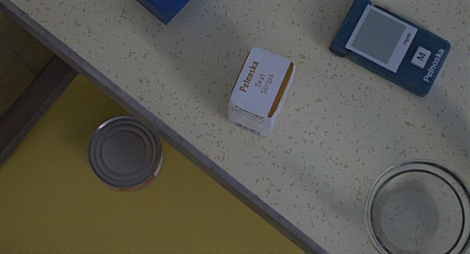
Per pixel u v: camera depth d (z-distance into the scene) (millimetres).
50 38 756
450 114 739
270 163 732
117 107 1039
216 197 1014
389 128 737
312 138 736
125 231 1007
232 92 663
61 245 1006
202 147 735
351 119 739
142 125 997
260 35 755
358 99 742
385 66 729
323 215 722
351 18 738
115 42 755
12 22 1225
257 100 661
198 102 743
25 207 1016
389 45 732
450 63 748
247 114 672
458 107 740
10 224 1012
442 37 753
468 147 733
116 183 982
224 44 754
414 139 735
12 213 1015
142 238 1005
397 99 742
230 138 737
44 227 1010
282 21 757
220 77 748
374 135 736
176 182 1018
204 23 758
